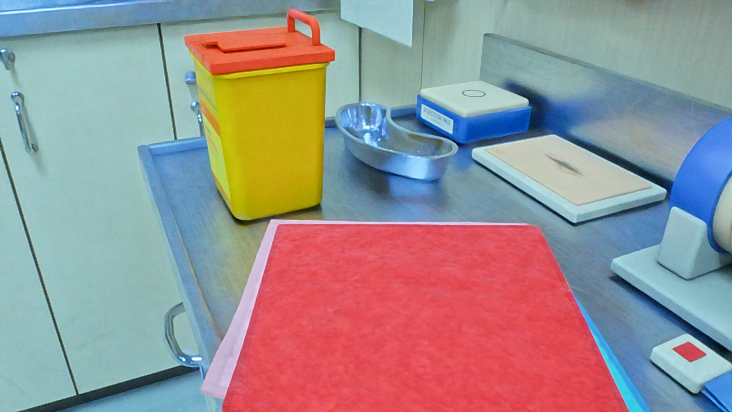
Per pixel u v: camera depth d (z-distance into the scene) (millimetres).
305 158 528
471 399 338
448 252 480
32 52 971
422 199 578
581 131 680
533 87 740
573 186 570
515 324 398
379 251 481
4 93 979
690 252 419
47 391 1253
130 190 1146
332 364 363
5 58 934
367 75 1235
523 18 766
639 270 442
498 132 716
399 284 440
